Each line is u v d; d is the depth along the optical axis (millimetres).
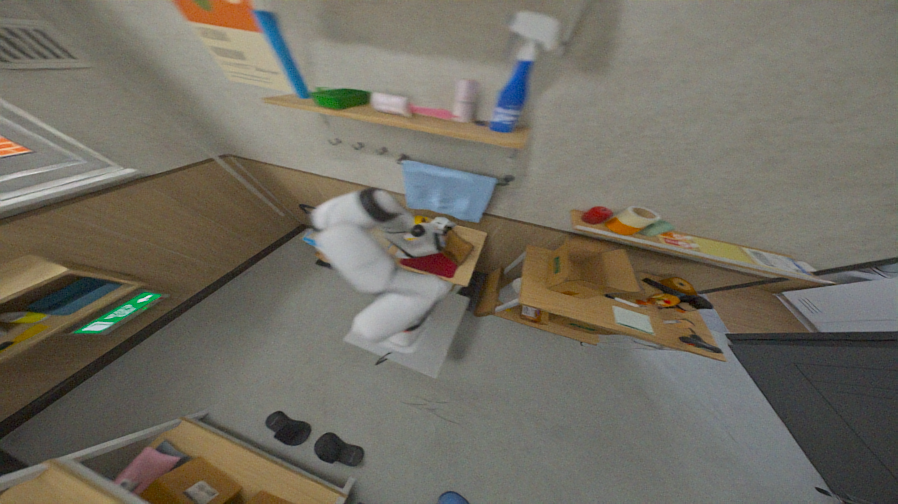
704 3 316
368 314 405
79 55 676
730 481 940
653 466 954
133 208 920
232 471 772
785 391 1139
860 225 526
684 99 417
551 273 870
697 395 1180
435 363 641
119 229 909
